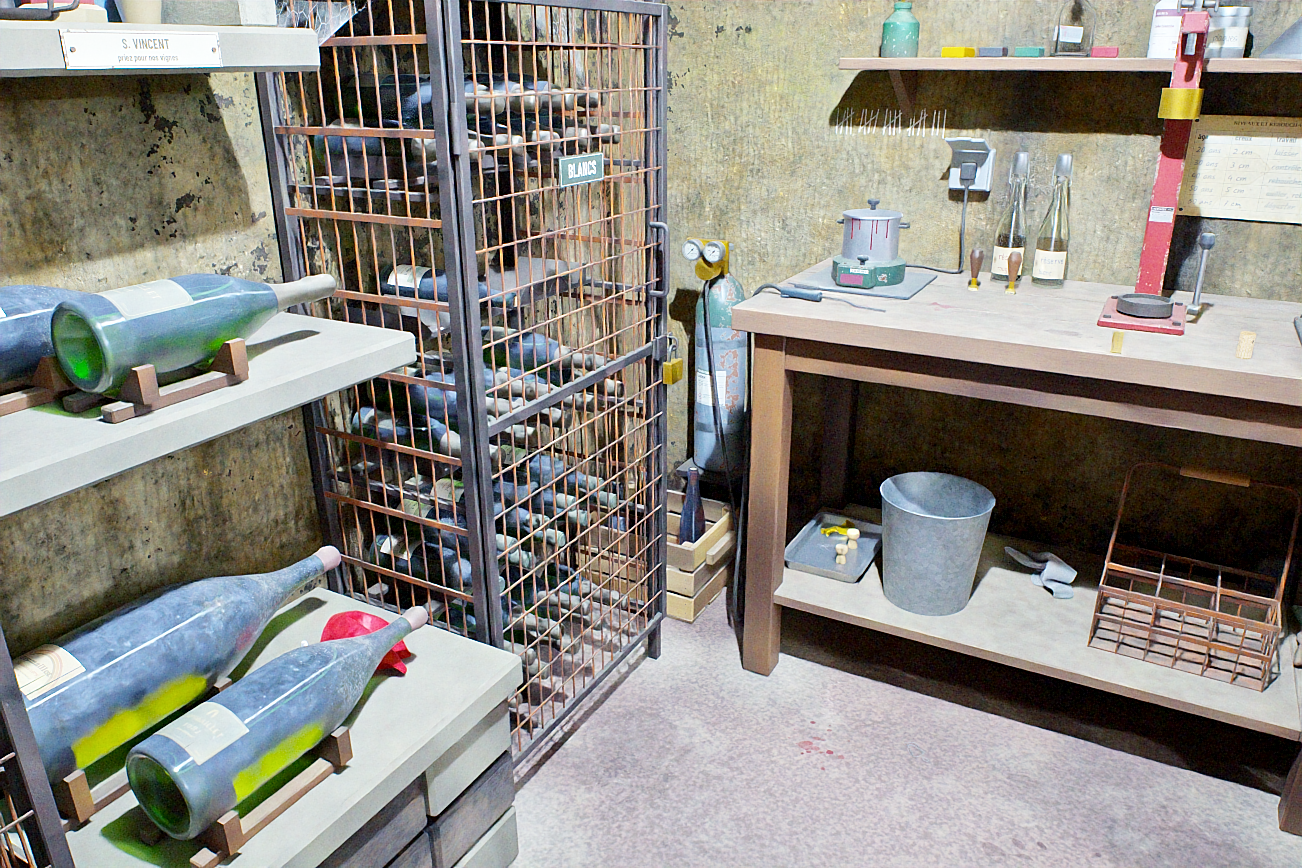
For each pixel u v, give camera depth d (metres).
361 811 1.301
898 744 2.042
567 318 2.448
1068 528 2.410
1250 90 1.925
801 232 2.498
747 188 2.529
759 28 2.378
